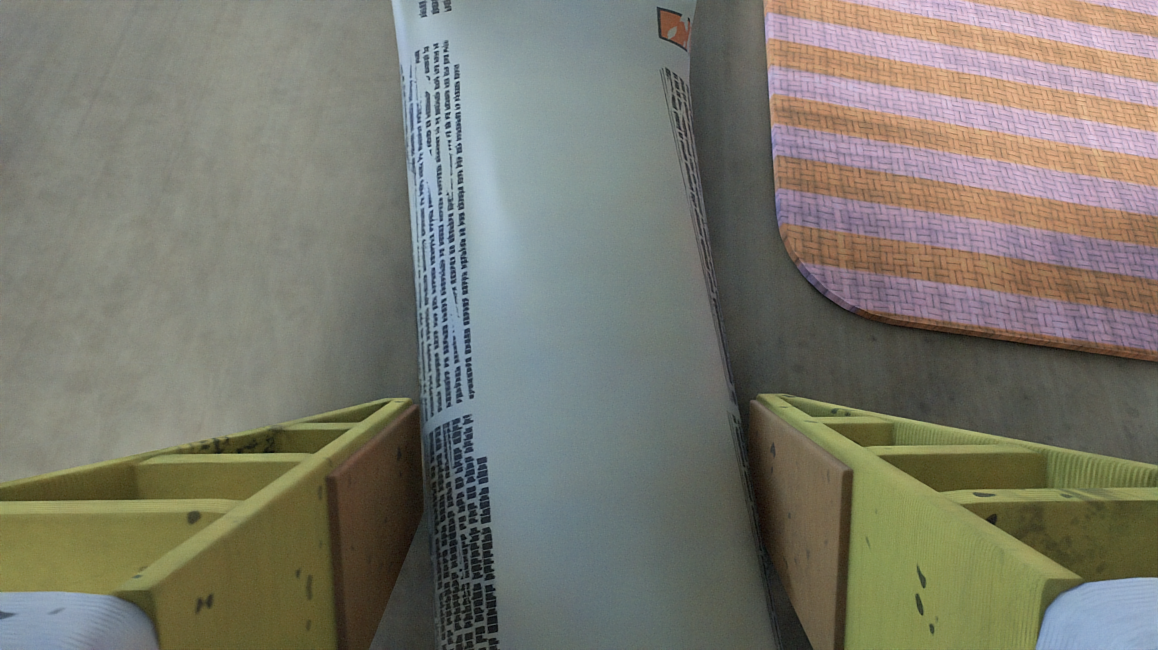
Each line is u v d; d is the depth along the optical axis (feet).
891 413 0.439
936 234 0.494
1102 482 0.224
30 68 0.456
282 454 0.244
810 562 0.264
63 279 0.399
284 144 0.459
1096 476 0.225
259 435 0.279
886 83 0.553
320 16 0.510
